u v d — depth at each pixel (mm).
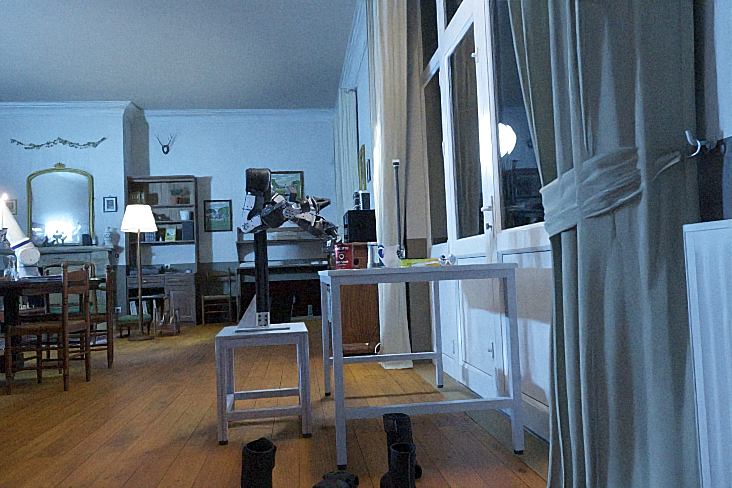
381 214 4199
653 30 1151
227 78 7586
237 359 4941
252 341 2491
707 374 962
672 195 1148
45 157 8351
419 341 4290
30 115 8344
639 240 1172
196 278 8645
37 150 8343
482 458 2148
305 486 1941
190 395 3516
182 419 2929
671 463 1110
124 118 8615
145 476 2105
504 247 2664
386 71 4014
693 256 980
